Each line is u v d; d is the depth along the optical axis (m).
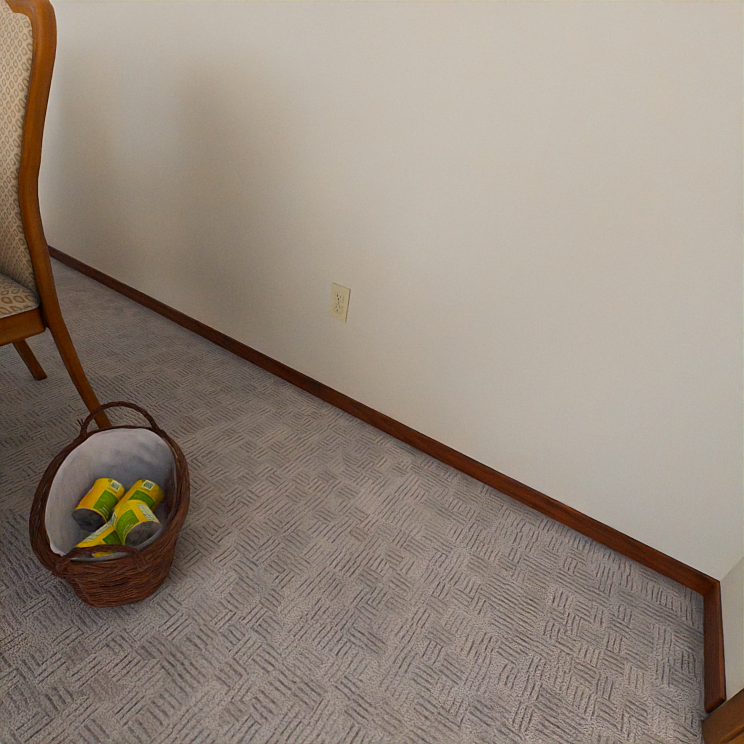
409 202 1.176
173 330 1.895
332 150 1.244
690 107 0.797
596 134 0.895
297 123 1.274
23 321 0.996
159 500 1.056
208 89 1.407
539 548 1.166
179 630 0.857
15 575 0.894
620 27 0.810
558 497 1.242
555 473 1.221
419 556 1.094
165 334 1.855
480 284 1.150
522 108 0.952
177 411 1.438
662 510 1.092
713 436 0.971
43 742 0.671
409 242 1.218
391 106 1.108
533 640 0.942
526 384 1.178
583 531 1.222
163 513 1.091
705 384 0.945
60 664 0.770
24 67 0.815
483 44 0.946
